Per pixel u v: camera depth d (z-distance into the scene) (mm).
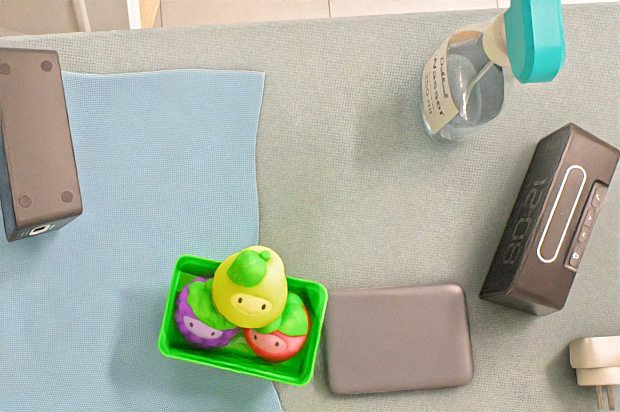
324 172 776
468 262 766
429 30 793
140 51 790
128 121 779
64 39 791
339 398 751
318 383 752
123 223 769
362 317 745
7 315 757
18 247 766
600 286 764
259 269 649
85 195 771
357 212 771
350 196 773
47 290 761
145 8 1449
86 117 781
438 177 776
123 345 755
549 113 784
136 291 761
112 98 782
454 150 779
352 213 771
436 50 742
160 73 785
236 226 768
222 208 770
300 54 790
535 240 701
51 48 790
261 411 748
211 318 697
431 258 766
